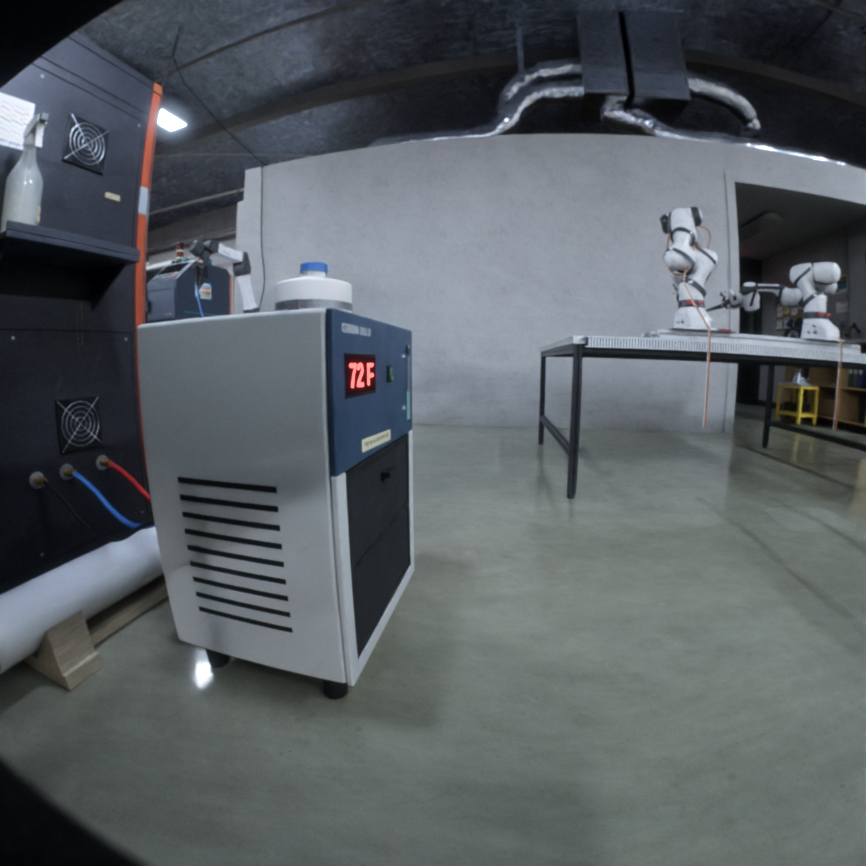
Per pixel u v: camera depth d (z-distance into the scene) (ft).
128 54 9.772
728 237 10.656
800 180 9.848
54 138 2.335
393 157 12.100
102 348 3.227
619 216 11.197
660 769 1.598
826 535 4.006
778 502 5.281
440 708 2.135
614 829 1.320
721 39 10.661
